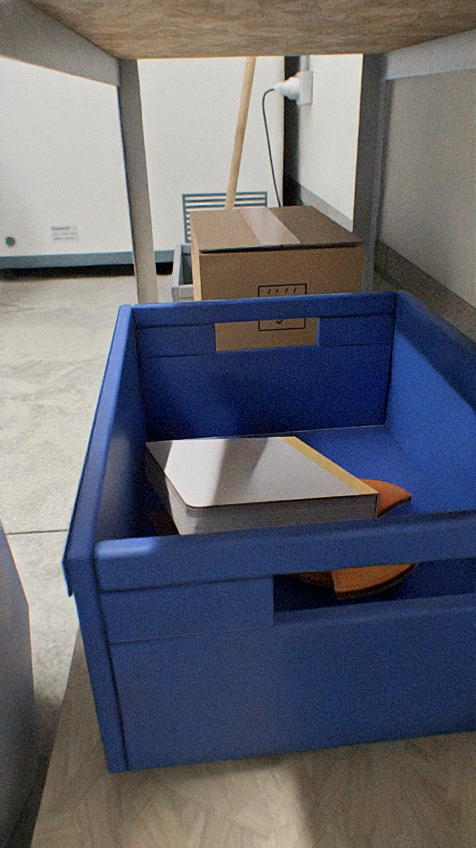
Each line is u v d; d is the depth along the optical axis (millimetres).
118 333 545
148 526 555
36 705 544
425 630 322
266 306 634
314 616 315
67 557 277
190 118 1695
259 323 768
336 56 1309
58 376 1212
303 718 344
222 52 855
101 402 420
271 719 341
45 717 533
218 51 837
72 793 352
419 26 610
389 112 982
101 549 280
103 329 1462
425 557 299
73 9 448
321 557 291
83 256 1842
